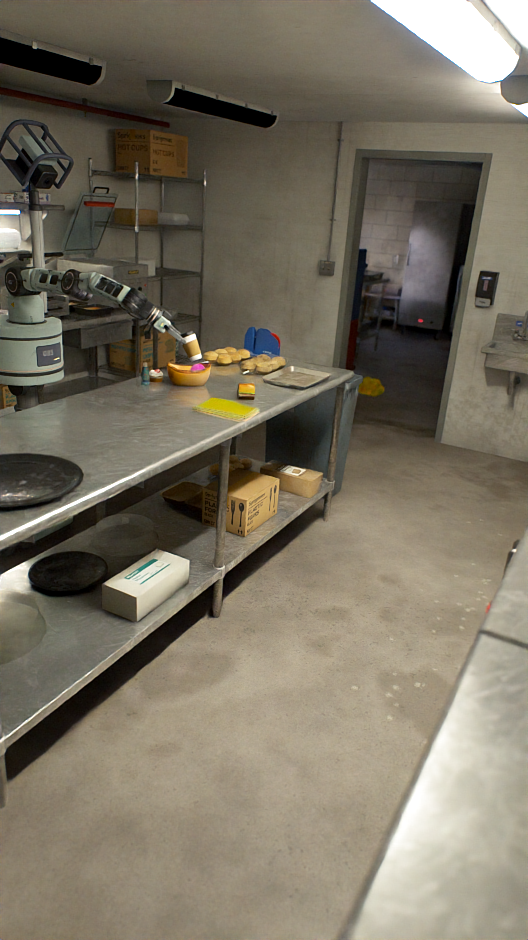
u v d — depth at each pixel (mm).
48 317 3189
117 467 2162
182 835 1965
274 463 3772
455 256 9068
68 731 2303
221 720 2397
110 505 3933
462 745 1145
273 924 1748
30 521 1785
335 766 2239
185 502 3364
